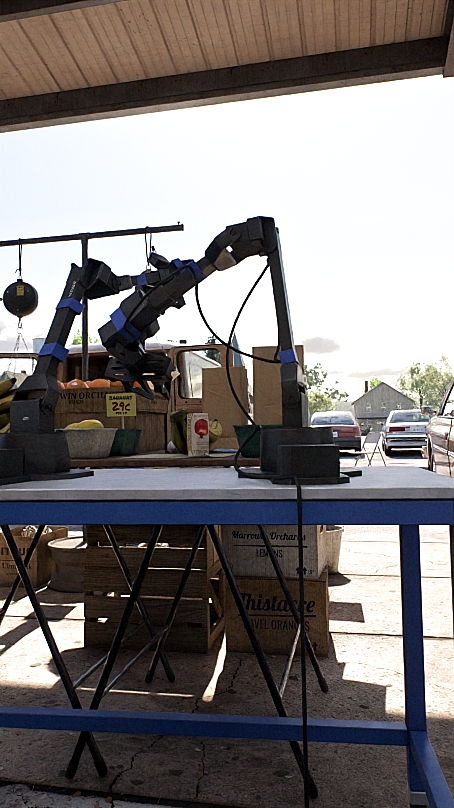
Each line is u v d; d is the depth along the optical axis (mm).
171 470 1221
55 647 1434
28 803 1297
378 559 3710
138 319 1099
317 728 1194
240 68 5655
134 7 5089
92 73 5798
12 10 4955
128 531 2251
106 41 5433
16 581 2019
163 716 1246
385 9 5051
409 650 1179
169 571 2213
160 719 1234
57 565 3150
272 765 1429
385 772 1392
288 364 1013
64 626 2505
